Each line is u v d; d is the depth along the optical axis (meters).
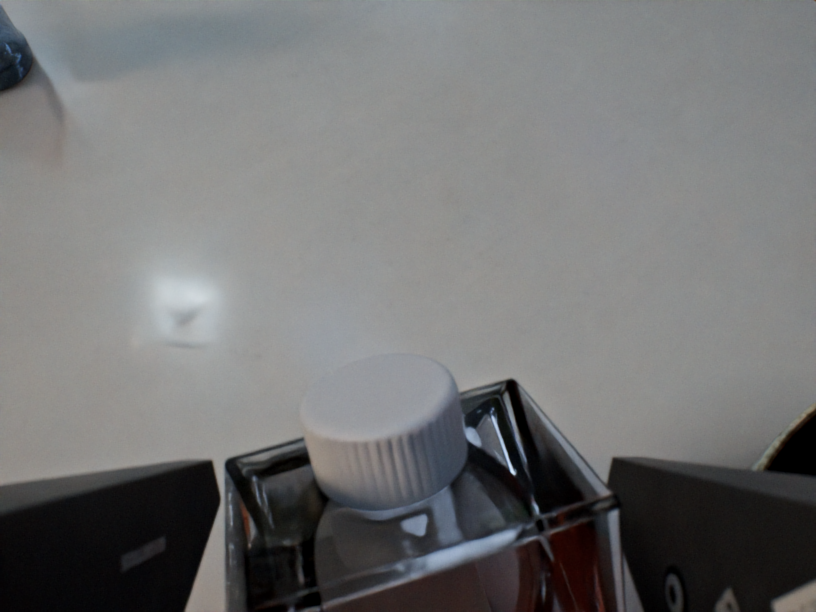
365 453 0.117
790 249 0.336
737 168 0.354
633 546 0.113
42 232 0.320
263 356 0.301
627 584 0.269
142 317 0.305
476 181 0.343
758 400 0.303
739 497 0.076
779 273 0.330
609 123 0.362
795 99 0.376
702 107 0.370
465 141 0.353
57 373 0.293
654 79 0.377
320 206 0.333
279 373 0.298
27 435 0.282
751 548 0.073
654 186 0.347
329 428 0.120
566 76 0.374
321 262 0.321
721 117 0.368
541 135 0.357
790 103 0.375
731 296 0.324
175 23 0.377
